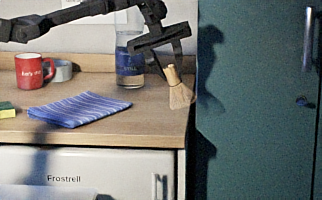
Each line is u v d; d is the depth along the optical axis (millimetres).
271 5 1485
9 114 1605
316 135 1586
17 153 1544
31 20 1239
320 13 1480
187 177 1661
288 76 1531
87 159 1529
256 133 1581
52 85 1904
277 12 1489
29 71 1837
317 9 1478
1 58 2078
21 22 1279
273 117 1564
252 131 1580
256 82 1543
